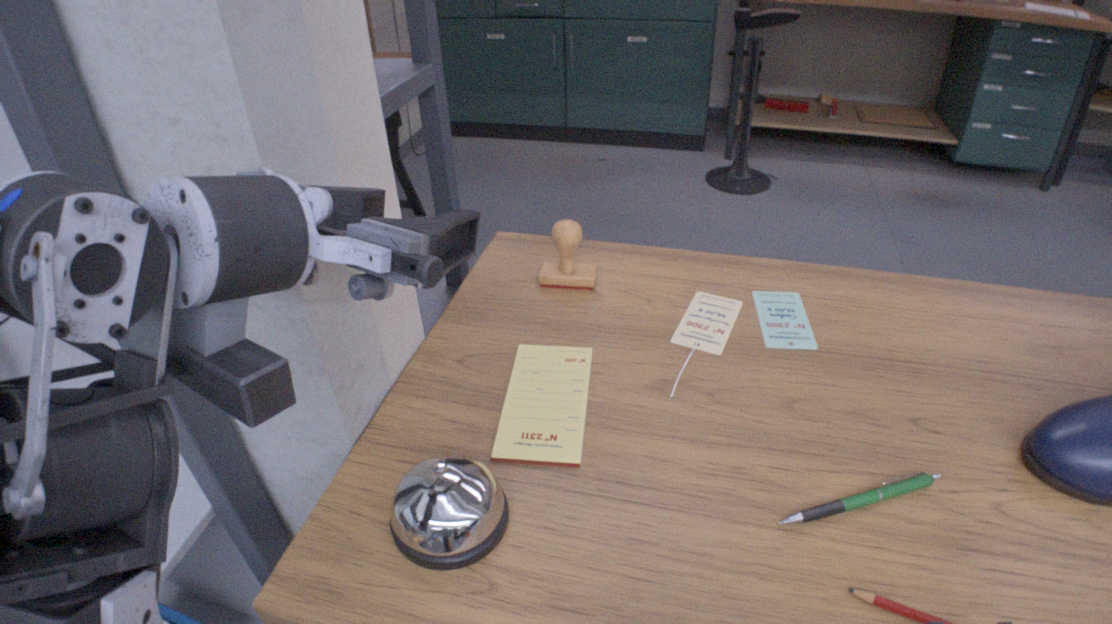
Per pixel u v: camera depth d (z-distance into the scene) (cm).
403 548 41.0
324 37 40.3
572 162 345.0
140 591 22.0
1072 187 304.6
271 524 60.0
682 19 312.6
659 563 40.7
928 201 293.6
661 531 42.7
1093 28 247.5
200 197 23.9
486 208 302.9
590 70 339.0
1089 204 288.2
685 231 276.5
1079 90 268.1
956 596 36.9
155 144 37.6
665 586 39.3
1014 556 38.7
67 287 19.6
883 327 59.9
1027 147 291.0
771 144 357.9
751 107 292.8
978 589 37.1
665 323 62.0
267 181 27.2
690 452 48.4
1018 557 38.6
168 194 24.4
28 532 19.3
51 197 19.1
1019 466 44.9
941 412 50.2
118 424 22.0
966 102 296.1
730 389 53.9
